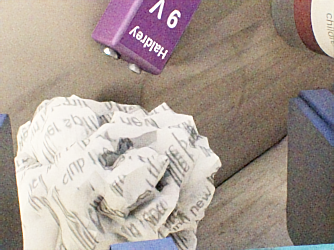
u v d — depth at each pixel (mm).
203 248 296
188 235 235
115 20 255
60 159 213
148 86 286
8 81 250
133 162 210
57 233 215
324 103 128
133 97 283
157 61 264
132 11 252
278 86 330
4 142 129
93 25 263
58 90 262
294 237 141
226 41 304
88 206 207
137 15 253
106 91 275
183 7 264
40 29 251
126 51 255
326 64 345
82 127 223
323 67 344
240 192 319
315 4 291
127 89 280
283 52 326
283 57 326
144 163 211
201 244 298
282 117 337
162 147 225
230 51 307
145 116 234
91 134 223
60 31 256
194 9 267
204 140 235
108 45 255
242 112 321
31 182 215
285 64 329
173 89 294
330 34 290
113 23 255
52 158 222
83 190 205
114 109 238
